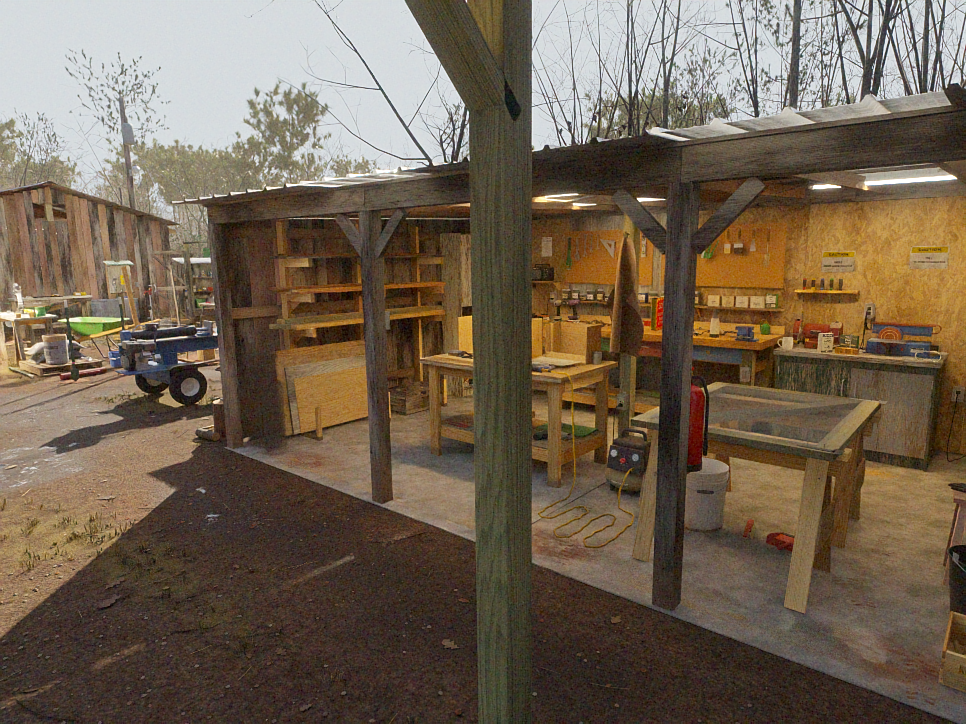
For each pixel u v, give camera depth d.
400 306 6.728
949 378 4.873
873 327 4.840
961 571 2.644
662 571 2.807
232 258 5.230
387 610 2.854
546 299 7.223
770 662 2.462
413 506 4.032
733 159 2.369
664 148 2.545
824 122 2.152
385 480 4.078
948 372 4.872
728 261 5.811
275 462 4.939
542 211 6.464
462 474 4.615
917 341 4.732
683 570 3.174
